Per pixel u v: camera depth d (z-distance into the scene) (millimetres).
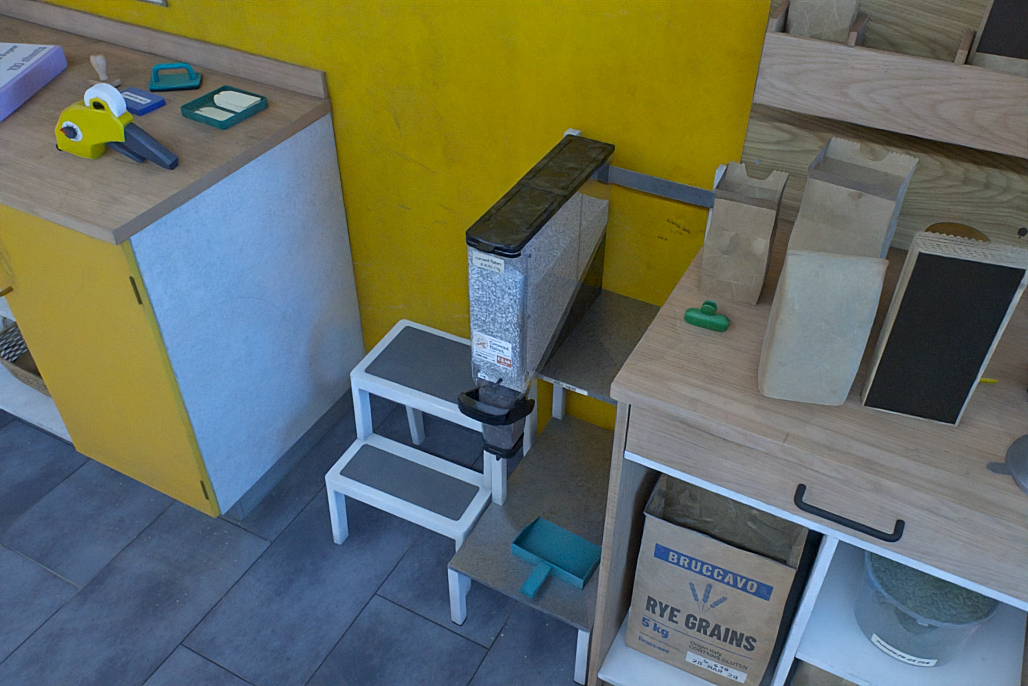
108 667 1869
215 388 1900
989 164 1346
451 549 2103
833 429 1164
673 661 1738
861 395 1210
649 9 1486
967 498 1076
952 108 1243
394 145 1935
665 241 1740
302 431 2258
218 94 1921
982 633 1442
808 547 1984
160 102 1884
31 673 1860
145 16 2073
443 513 1903
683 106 1557
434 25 1707
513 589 1772
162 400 1831
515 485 1981
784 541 1582
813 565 1473
